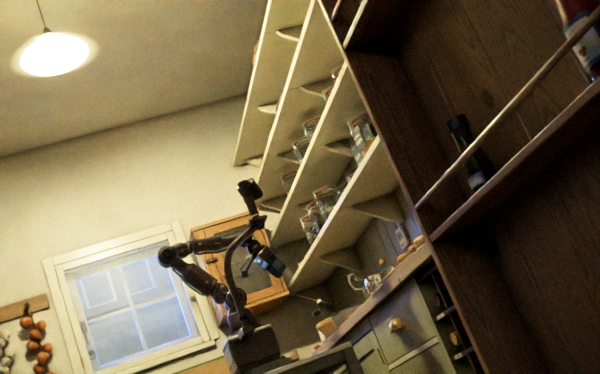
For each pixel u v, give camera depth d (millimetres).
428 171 1266
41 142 4424
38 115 4141
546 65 849
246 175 4625
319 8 2733
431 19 1210
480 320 1184
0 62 3584
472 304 1192
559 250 1066
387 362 2514
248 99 3864
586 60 826
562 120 850
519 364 1170
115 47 3821
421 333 2177
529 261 1140
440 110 1258
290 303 4380
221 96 4733
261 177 4115
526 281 1161
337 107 2865
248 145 4404
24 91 3879
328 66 3187
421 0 1222
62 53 3207
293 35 3345
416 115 1302
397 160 1262
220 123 4723
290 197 3661
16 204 4327
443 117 1256
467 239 1233
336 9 1310
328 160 3374
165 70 4202
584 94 807
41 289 4178
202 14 3839
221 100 4782
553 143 915
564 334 1108
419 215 1232
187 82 4415
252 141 4372
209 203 4521
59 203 4371
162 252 2887
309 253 3622
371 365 2698
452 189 1262
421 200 1209
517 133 1083
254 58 3837
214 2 3782
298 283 4133
